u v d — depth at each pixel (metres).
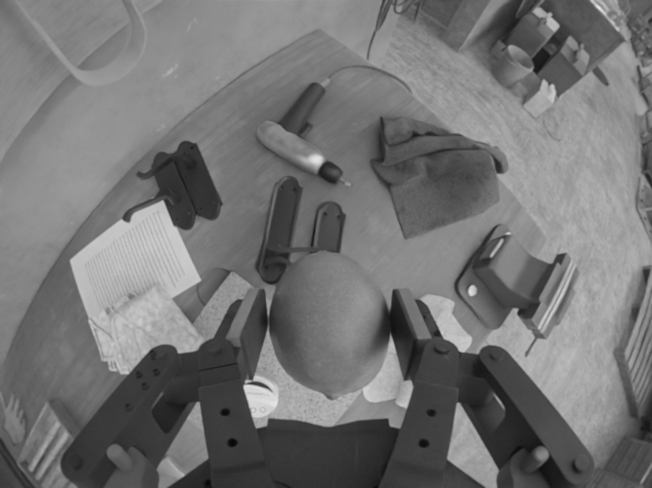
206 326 0.421
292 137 0.442
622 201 1.584
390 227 0.473
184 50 0.351
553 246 1.422
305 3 0.441
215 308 0.426
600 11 0.868
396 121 0.474
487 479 1.155
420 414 0.057
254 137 0.482
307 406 0.412
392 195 0.481
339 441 0.057
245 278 0.442
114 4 0.181
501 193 0.505
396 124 0.475
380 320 0.115
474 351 0.449
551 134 1.578
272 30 0.455
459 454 1.182
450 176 0.476
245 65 0.492
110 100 0.311
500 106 1.560
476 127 1.503
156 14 0.255
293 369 0.113
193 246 0.444
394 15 0.696
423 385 0.066
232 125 0.484
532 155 1.517
